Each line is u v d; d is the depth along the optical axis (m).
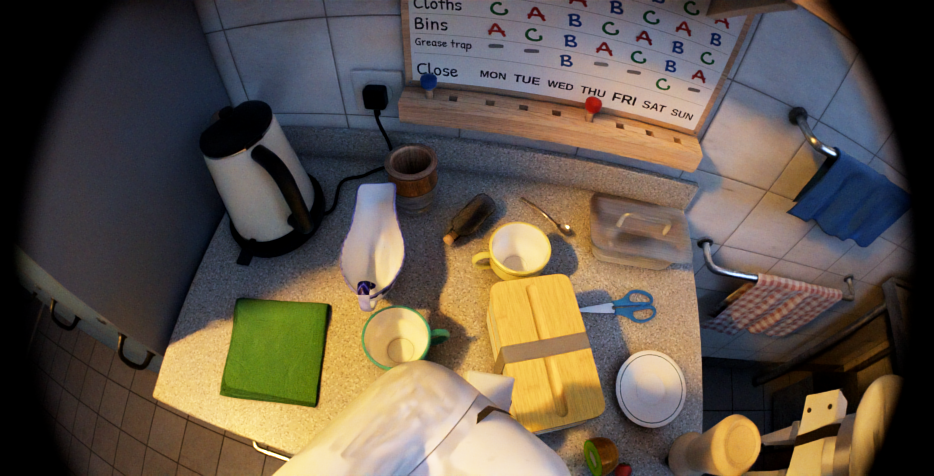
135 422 1.229
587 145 0.567
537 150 0.662
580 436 0.503
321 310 0.572
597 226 0.592
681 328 0.583
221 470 1.194
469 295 0.604
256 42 0.522
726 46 0.397
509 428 0.184
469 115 0.557
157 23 0.374
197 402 0.497
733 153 0.570
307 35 0.513
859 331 1.013
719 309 0.919
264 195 0.533
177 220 0.560
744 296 0.800
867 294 0.802
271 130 0.492
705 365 1.453
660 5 0.381
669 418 0.501
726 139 0.550
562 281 0.511
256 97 0.631
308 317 0.564
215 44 0.519
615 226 0.600
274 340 0.551
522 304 0.494
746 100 0.472
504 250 0.626
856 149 0.446
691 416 0.512
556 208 0.690
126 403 1.264
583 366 0.456
